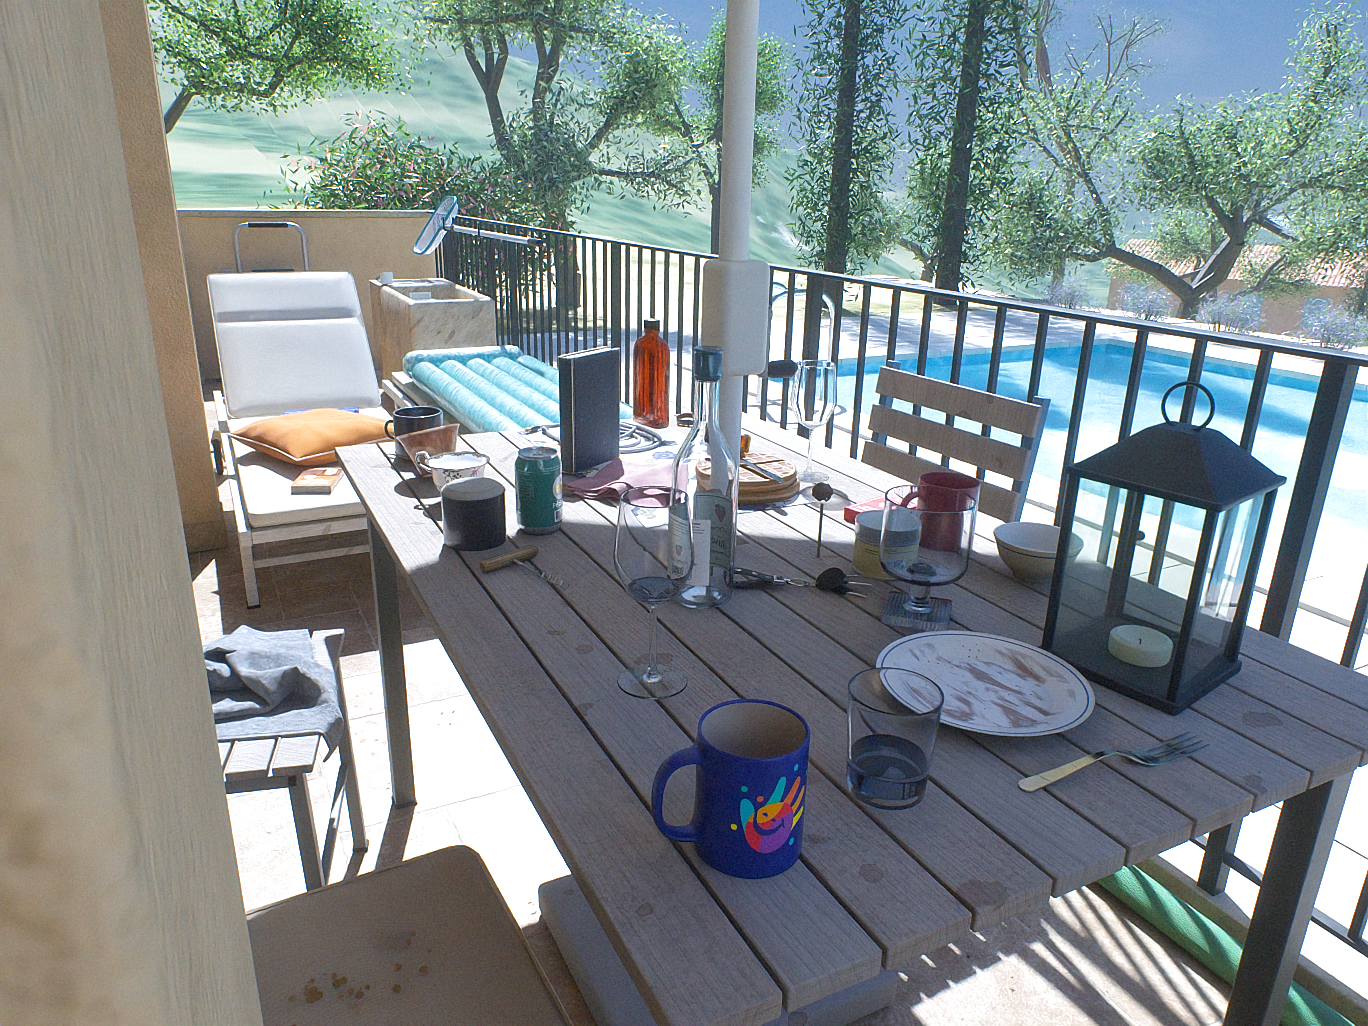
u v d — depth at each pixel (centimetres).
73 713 6.8
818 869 68.8
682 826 69.9
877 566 119.0
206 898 14.2
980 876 68.4
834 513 143.5
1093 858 70.5
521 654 98.9
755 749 73.0
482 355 423.3
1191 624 87.3
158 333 294.4
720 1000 57.6
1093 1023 145.3
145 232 284.9
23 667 6.5
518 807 192.4
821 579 115.7
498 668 96.0
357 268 607.2
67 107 10.7
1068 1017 146.3
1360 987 145.3
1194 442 88.0
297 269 591.6
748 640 103.0
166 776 10.9
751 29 109.8
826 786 78.3
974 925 65.6
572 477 158.1
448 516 125.2
